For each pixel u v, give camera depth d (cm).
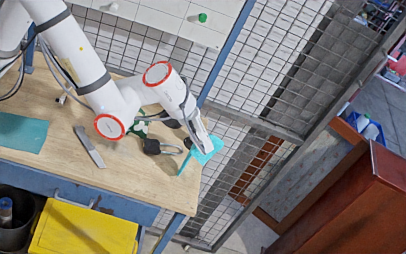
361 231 176.4
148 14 114.2
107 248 184.9
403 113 366.4
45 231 181.6
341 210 170.0
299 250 201.6
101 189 126.7
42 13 80.0
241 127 158.2
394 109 364.2
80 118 134.4
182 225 222.8
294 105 139.0
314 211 194.5
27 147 124.2
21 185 131.9
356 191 161.5
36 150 124.4
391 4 276.1
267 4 113.4
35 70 140.3
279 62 129.9
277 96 141.6
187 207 127.9
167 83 96.2
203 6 108.4
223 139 165.6
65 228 184.5
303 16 113.5
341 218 173.9
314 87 132.0
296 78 130.9
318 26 114.7
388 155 156.8
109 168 127.7
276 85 133.8
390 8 278.3
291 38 121.1
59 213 187.2
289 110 143.0
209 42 118.2
